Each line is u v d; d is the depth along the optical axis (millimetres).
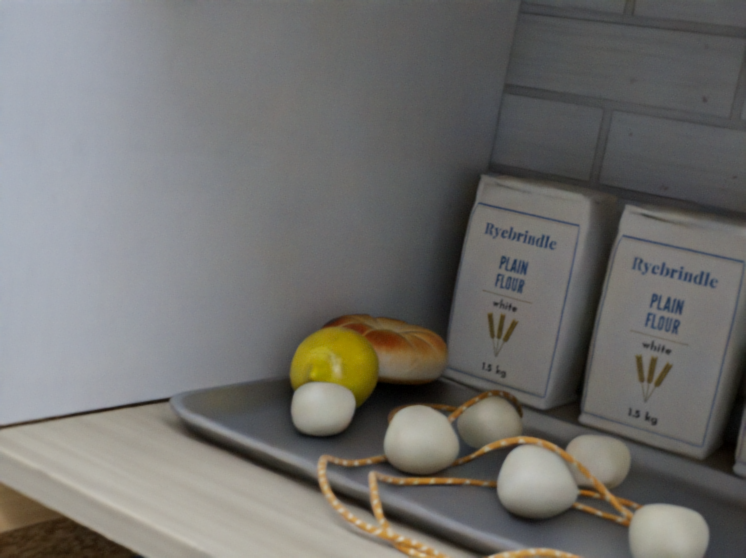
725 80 946
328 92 834
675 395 855
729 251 835
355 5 837
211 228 763
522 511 639
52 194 646
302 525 589
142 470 628
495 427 749
